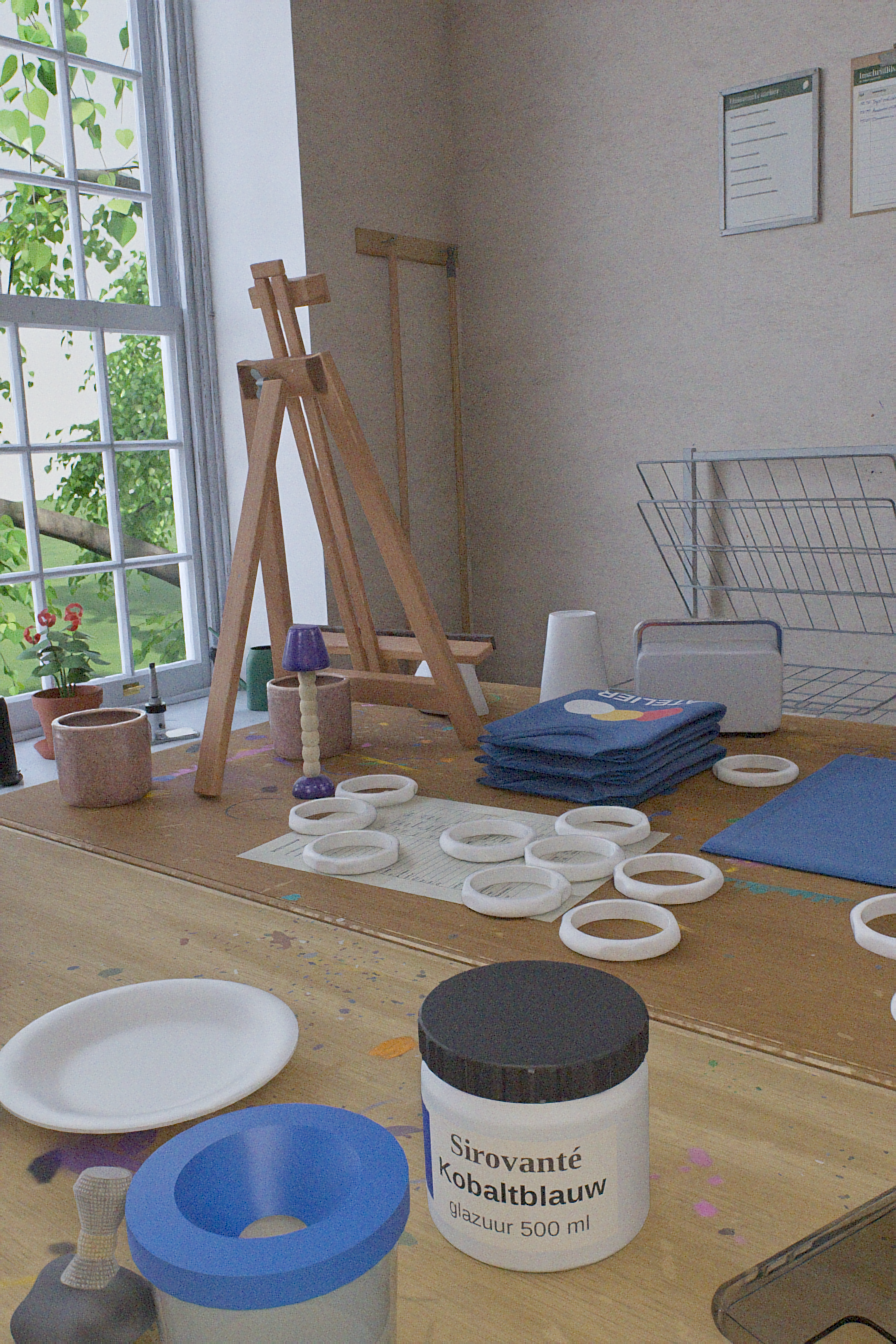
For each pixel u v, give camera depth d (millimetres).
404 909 838
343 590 1309
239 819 1068
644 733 1067
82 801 1119
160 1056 630
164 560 2985
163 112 2898
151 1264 340
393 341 2943
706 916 801
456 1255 472
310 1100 592
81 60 2744
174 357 2966
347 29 2804
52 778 2333
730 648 1265
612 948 733
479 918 816
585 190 2926
